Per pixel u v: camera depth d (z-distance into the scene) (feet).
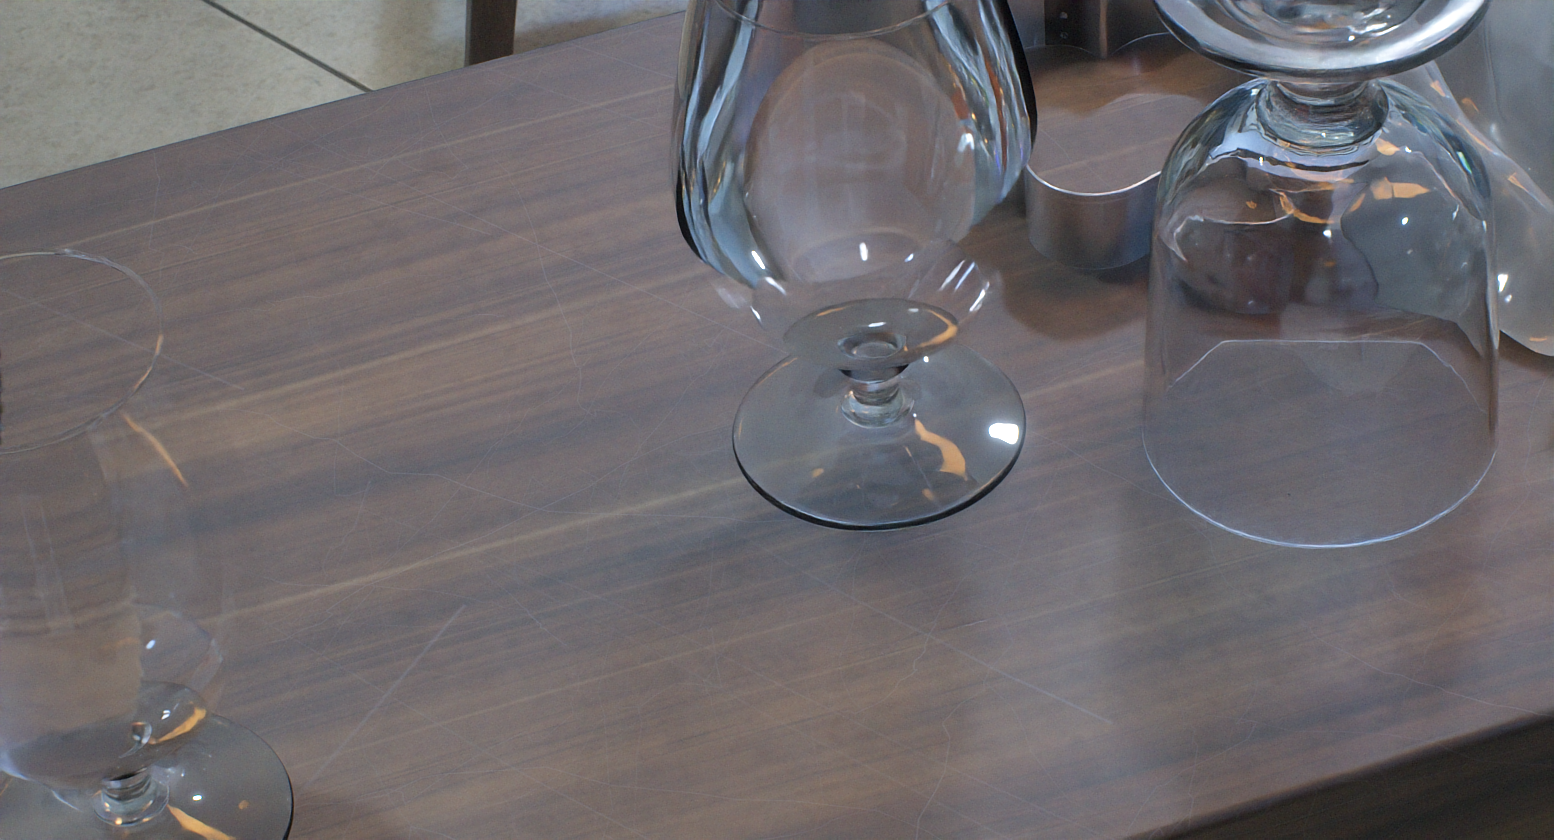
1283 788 3.040
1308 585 3.195
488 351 3.474
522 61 3.771
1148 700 3.117
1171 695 3.119
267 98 9.446
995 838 3.026
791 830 3.047
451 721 3.156
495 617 3.237
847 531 3.279
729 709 3.144
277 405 3.443
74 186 3.685
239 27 9.660
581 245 3.568
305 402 3.443
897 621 3.200
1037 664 3.154
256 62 9.553
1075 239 3.474
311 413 3.433
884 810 3.055
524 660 3.199
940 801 3.057
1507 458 3.283
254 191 3.659
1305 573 3.205
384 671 3.202
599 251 3.561
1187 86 3.670
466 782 3.108
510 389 3.436
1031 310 3.460
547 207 3.611
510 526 3.313
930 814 3.048
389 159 3.678
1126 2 3.690
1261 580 3.203
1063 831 3.026
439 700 3.174
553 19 9.585
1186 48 3.711
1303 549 3.225
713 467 3.346
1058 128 3.639
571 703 3.161
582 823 3.068
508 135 3.691
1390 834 3.100
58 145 9.377
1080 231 3.466
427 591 3.264
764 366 3.433
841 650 3.181
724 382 3.422
